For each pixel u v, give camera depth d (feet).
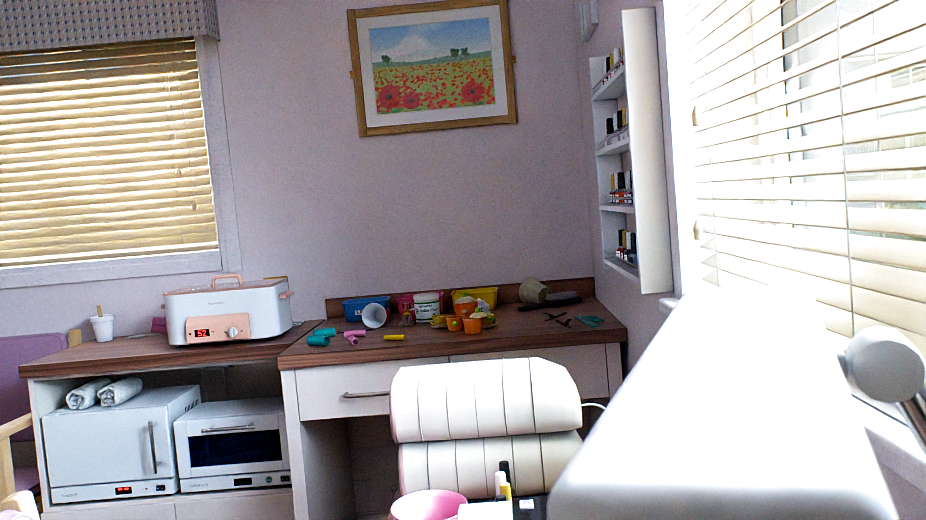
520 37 9.299
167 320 8.347
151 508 8.288
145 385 9.731
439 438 4.300
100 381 8.844
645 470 0.621
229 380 9.695
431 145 9.425
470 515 3.119
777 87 4.615
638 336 6.682
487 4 9.234
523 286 9.227
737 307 1.341
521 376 4.303
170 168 9.582
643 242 5.114
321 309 9.614
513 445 4.286
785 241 3.477
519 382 4.271
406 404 4.270
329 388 7.428
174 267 9.591
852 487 0.557
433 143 9.422
